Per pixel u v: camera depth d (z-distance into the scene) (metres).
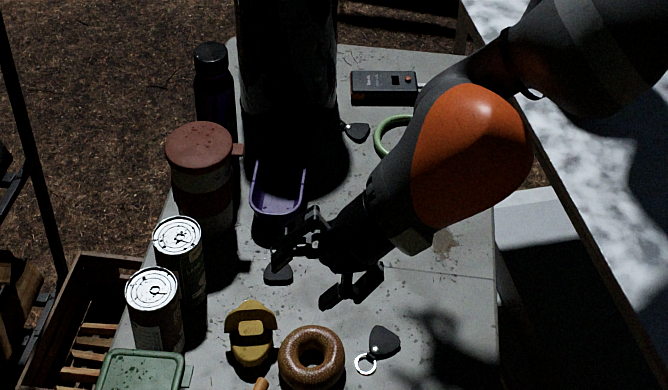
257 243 1.368
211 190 1.303
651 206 1.452
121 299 2.186
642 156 1.549
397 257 1.350
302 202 1.440
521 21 0.887
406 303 1.281
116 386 1.059
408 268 1.333
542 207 2.172
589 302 1.942
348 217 0.987
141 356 1.092
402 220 0.936
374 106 1.642
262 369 1.189
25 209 2.509
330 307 1.086
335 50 1.558
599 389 1.770
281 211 1.417
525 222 2.130
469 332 1.243
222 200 1.329
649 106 1.662
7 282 1.989
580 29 0.799
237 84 1.688
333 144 1.555
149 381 1.065
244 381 1.174
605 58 0.793
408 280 1.315
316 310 1.268
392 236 0.954
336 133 1.579
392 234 0.952
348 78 1.710
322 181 1.480
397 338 1.223
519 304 1.960
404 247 0.964
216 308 1.268
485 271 1.332
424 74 1.725
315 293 1.292
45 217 2.054
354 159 1.525
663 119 1.632
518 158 0.874
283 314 1.262
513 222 2.129
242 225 1.397
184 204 1.322
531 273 2.004
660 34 0.780
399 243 0.960
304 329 1.197
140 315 1.123
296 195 1.444
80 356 2.019
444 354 1.213
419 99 0.974
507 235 2.095
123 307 2.192
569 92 0.824
